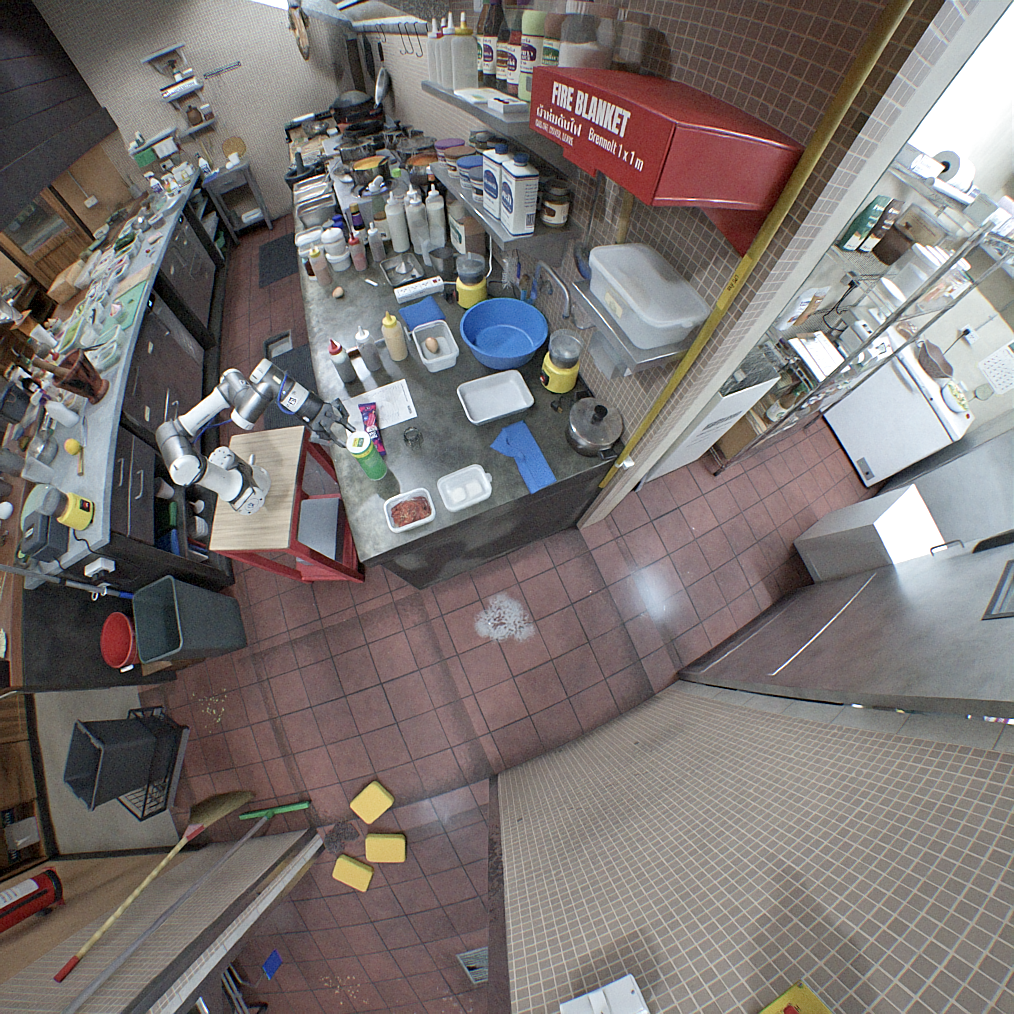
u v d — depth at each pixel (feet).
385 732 4.876
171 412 5.060
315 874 3.931
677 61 1.050
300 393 2.527
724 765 2.429
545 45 1.381
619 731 4.393
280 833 4.147
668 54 1.057
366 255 4.785
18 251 5.091
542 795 3.501
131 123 4.658
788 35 0.597
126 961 1.189
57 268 6.381
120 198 6.108
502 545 5.038
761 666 3.560
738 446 5.639
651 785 2.747
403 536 3.297
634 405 3.196
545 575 5.734
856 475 6.455
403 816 4.412
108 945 1.321
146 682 4.251
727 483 6.310
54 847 3.199
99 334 4.060
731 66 0.865
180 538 4.703
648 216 1.961
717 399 3.902
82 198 5.339
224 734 4.679
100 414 3.416
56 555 2.655
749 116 0.927
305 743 4.746
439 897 3.909
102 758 2.795
